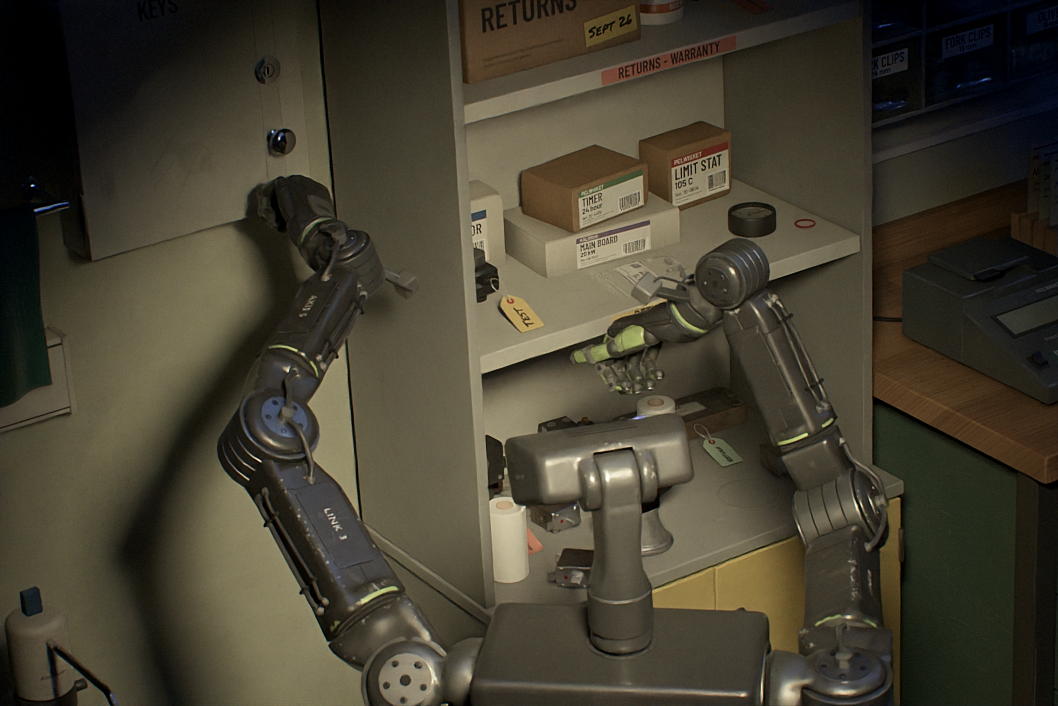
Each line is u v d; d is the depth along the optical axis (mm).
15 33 3370
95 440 3612
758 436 4033
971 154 4303
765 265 3187
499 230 3734
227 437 3098
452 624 3721
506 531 3655
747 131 3939
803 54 3786
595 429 2877
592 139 3860
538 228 3732
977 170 4321
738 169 3981
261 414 3075
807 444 3182
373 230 3604
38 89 3411
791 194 3894
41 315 3408
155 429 3657
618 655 2900
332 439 3817
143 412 3638
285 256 3681
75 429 3591
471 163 3762
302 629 3892
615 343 3274
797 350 3193
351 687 3972
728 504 3855
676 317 3223
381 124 3511
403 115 3459
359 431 3793
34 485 3584
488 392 3901
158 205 3464
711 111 3959
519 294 3668
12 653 3424
